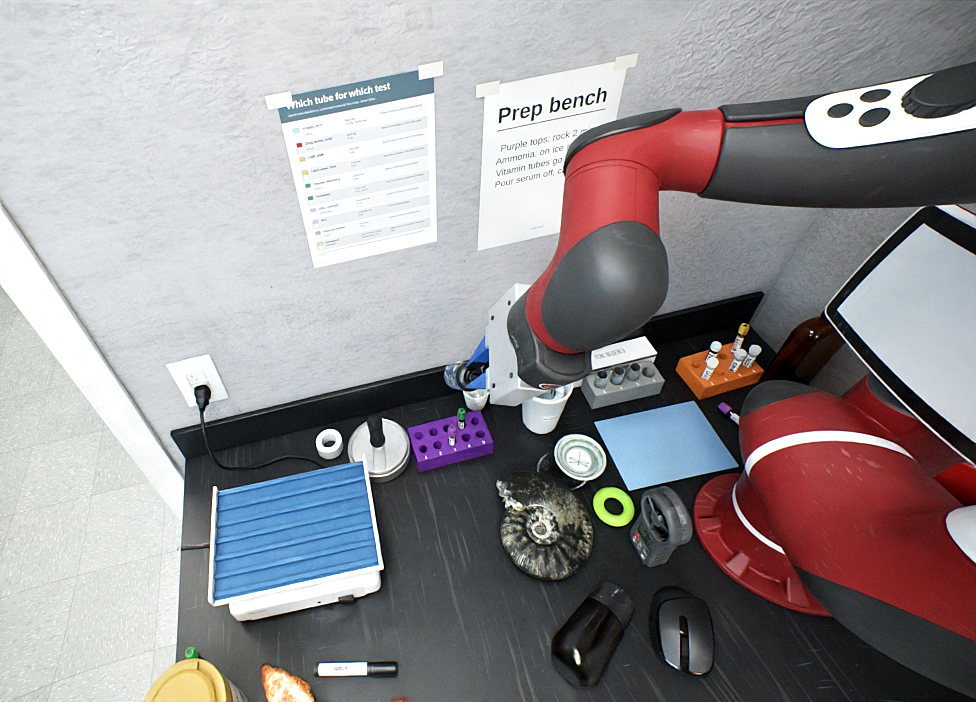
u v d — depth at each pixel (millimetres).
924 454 686
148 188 768
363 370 1124
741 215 1042
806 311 1152
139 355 972
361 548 897
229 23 650
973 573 532
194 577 1009
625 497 1007
